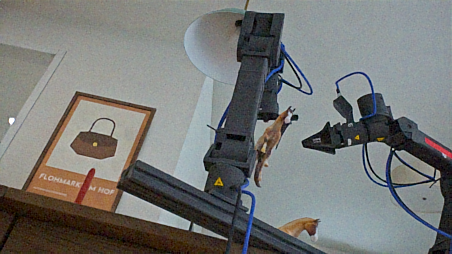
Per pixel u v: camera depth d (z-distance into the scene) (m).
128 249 0.733
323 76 2.704
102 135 2.307
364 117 0.986
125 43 2.730
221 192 0.634
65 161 2.205
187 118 2.414
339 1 2.212
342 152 3.377
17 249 0.723
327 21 2.337
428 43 2.300
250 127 0.733
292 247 0.667
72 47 2.687
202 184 3.966
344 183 3.781
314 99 2.913
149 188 0.576
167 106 2.457
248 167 0.668
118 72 2.587
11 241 0.731
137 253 0.730
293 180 3.962
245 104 0.761
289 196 4.263
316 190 4.018
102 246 0.734
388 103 2.774
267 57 0.822
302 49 2.552
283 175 3.927
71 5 2.708
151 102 2.468
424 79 2.525
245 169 0.675
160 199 0.600
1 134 4.662
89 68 2.594
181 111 2.441
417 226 4.144
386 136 0.975
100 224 0.693
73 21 2.822
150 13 2.601
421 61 2.416
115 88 2.514
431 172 3.064
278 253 0.666
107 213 0.689
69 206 0.693
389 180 0.933
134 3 2.564
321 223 4.626
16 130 2.299
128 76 2.573
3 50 2.726
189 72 2.616
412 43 2.326
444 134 2.900
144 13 2.613
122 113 2.398
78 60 2.627
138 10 2.604
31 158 2.219
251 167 0.692
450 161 1.063
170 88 2.535
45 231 0.744
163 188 0.578
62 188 2.118
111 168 2.194
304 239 5.141
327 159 3.516
